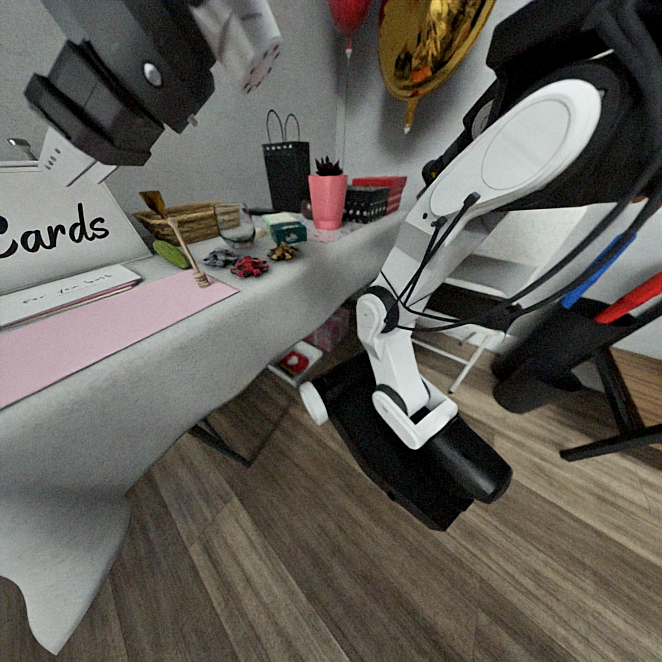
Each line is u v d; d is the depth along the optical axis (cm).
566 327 73.0
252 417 89.8
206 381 31.5
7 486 18.1
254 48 17.5
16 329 26.2
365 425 69.8
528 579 53.6
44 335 25.0
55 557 20.0
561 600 51.0
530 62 21.6
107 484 25.3
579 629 47.8
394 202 74.8
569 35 20.1
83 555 21.6
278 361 114.5
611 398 68.6
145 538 61.4
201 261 43.2
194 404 32.1
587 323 68.2
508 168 20.0
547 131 17.2
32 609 20.7
